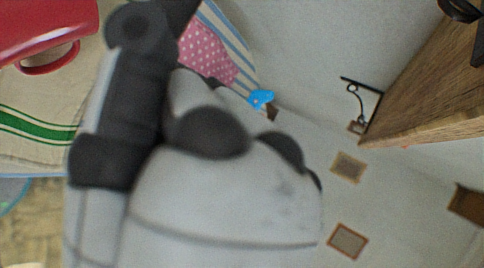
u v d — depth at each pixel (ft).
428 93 0.554
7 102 0.519
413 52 0.975
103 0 0.670
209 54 1.325
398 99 0.986
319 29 1.295
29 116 0.605
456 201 3.876
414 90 0.736
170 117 0.204
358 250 6.179
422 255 5.295
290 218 0.193
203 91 0.235
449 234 5.046
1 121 0.517
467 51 0.359
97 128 0.185
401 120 0.757
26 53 0.405
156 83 0.220
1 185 1.748
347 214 6.576
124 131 0.194
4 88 0.496
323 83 2.419
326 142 7.256
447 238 5.049
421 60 0.791
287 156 0.222
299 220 0.204
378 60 1.271
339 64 1.671
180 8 0.232
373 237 6.088
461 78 0.358
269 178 0.183
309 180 0.237
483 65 0.276
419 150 3.052
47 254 3.294
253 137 0.255
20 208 2.613
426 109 0.522
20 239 2.687
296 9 1.195
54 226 3.319
